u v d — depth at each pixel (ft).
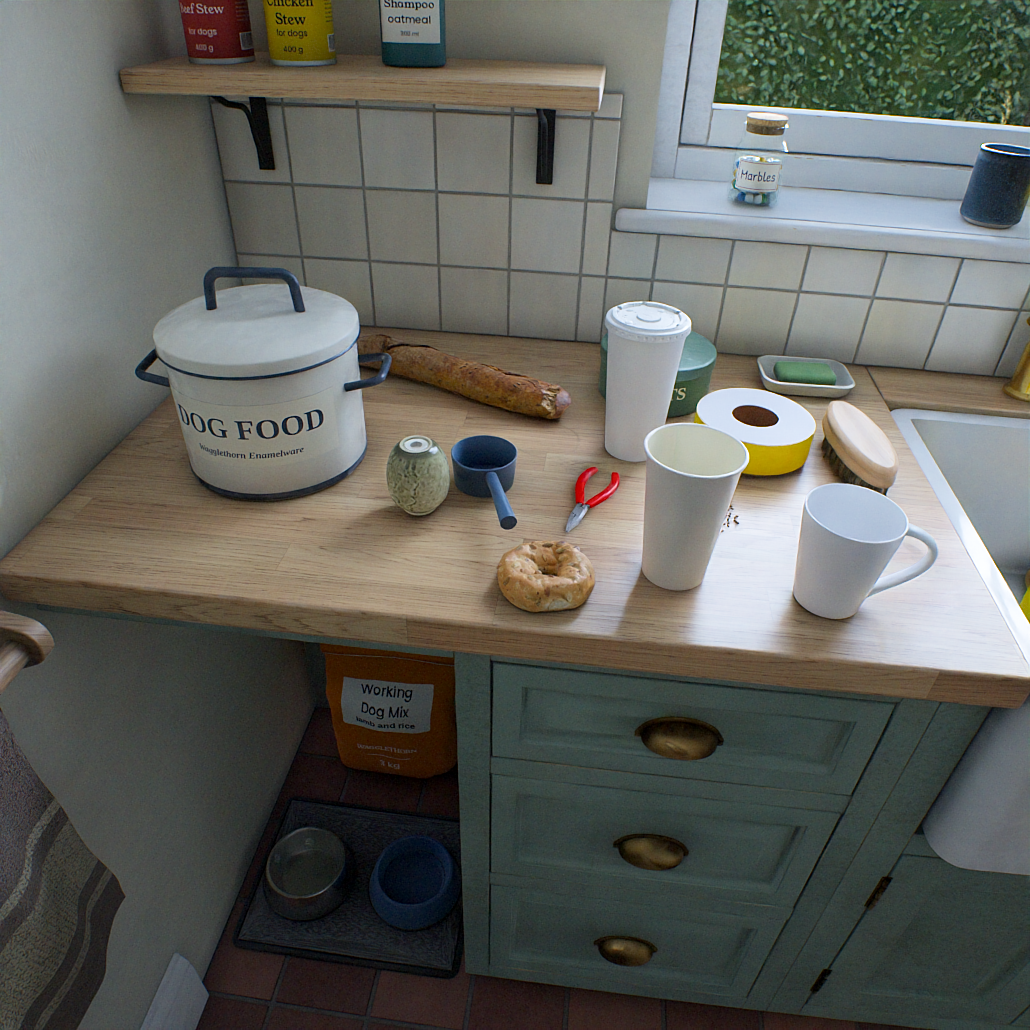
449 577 2.351
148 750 3.347
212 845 4.072
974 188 3.328
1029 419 3.369
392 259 3.639
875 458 2.688
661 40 3.003
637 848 2.900
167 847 3.583
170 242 3.147
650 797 2.752
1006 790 2.305
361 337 3.464
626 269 3.538
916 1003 3.495
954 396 3.452
